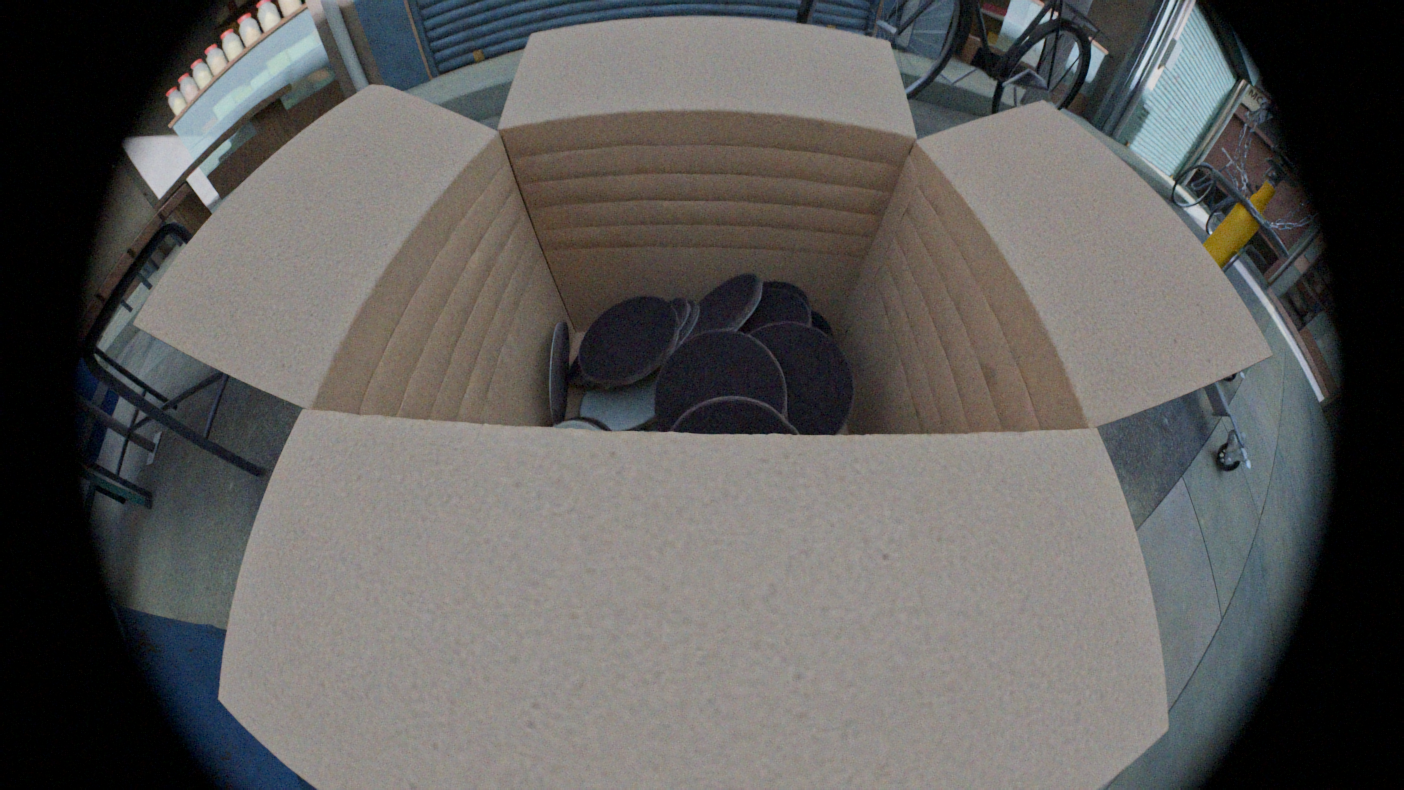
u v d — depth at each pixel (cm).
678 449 11.5
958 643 7.8
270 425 44.1
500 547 9.4
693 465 11.2
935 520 10.1
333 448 10.7
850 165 30.2
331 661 6.3
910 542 9.7
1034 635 7.5
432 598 8.2
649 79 26.4
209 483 35.4
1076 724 5.3
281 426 44.3
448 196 21.9
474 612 8.2
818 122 26.8
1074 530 9.4
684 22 26.6
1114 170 14.1
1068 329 14.6
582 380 43.3
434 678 6.9
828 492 10.7
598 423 39.4
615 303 48.9
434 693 6.6
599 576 9.2
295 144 13.1
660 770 6.2
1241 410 50.2
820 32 26.6
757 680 7.7
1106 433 47.1
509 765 5.8
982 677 7.1
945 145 24.5
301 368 12.2
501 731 6.4
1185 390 9.1
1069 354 14.2
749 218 36.7
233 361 9.3
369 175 17.2
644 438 11.7
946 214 24.1
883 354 37.1
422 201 19.8
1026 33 73.1
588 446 11.5
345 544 8.7
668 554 9.6
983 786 5.0
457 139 23.2
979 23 72.7
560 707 7.0
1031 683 6.6
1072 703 5.8
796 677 7.7
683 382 33.9
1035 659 7.1
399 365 19.1
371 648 6.9
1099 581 8.1
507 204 30.8
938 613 8.4
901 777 5.7
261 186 11.2
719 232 38.5
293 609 6.8
